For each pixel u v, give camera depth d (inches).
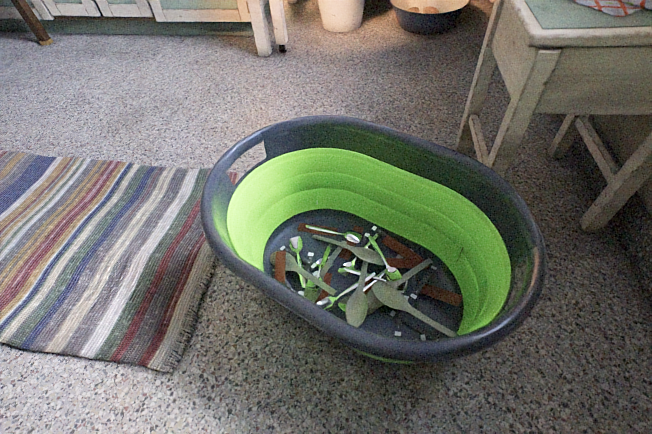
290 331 28.81
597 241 32.74
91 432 24.90
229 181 27.54
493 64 32.76
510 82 26.56
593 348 26.70
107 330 29.41
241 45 63.19
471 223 26.66
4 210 39.30
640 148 27.01
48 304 31.39
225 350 28.08
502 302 21.24
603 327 27.66
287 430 24.29
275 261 32.25
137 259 34.03
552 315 28.47
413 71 54.13
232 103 51.07
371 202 32.67
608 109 24.21
